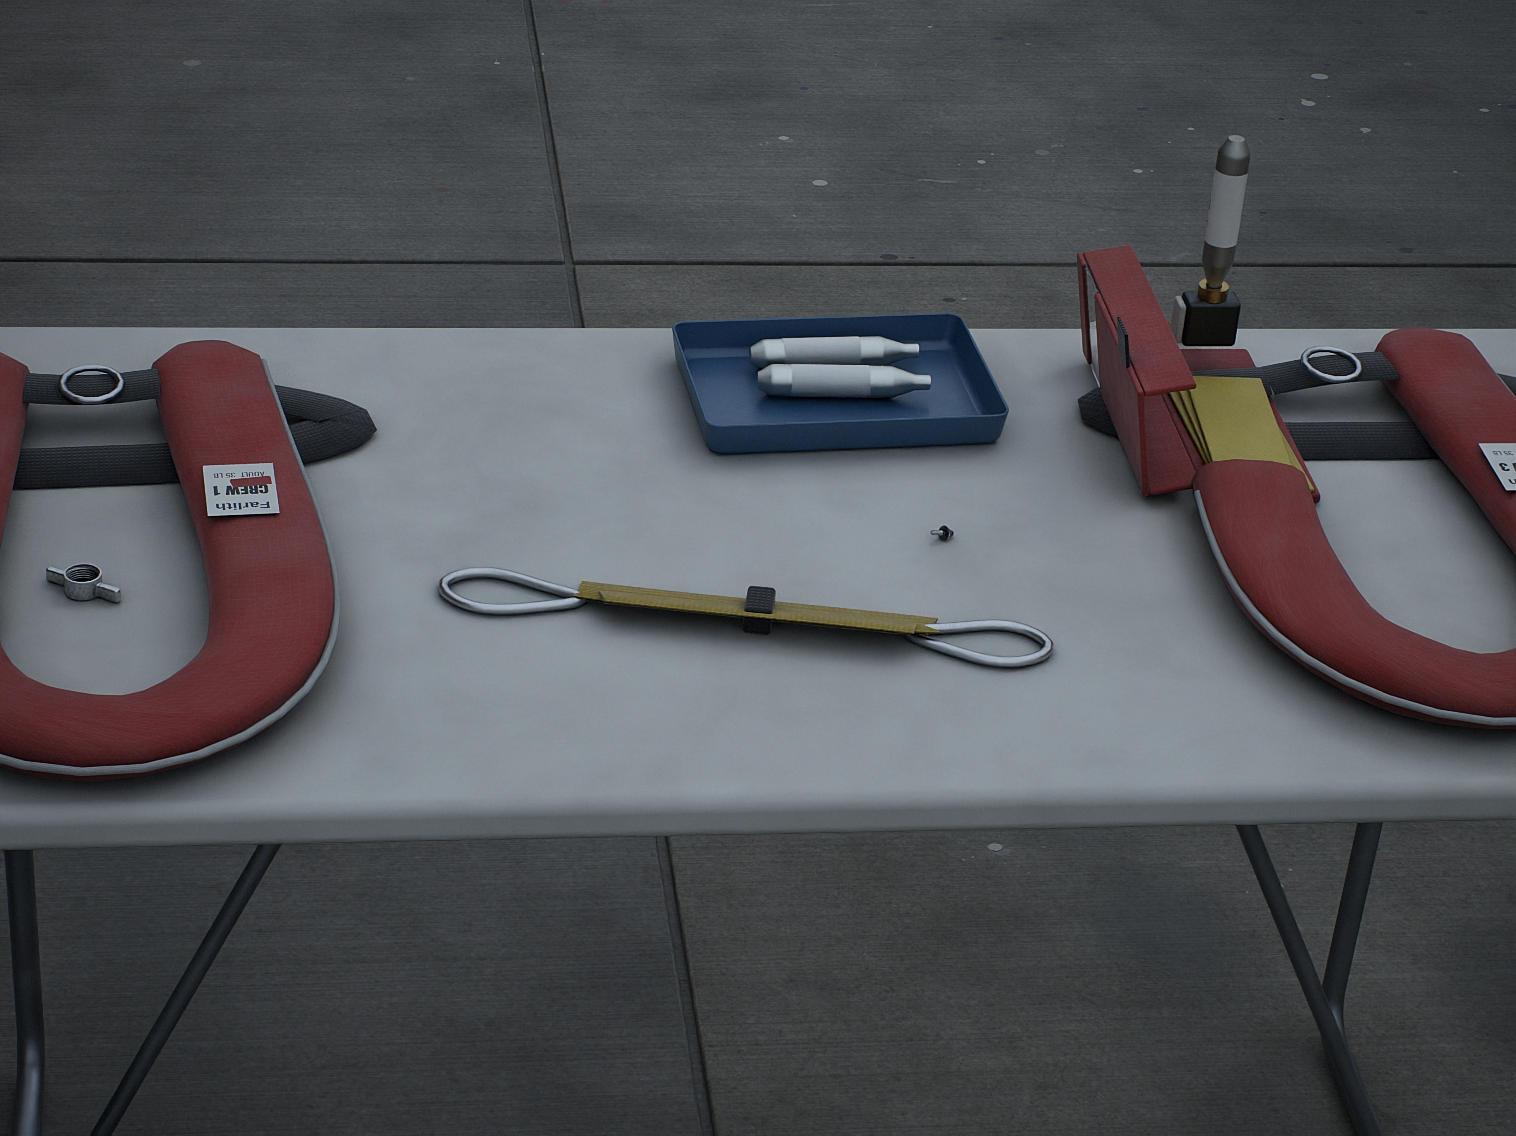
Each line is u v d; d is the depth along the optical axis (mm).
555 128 4831
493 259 4471
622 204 4635
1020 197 4739
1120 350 2555
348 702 2271
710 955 3249
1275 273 4588
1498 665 2332
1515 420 2629
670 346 2728
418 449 2561
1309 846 3467
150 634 2324
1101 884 3388
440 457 2554
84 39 4983
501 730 2255
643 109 4907
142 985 3156
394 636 2342
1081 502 2560
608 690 2303
